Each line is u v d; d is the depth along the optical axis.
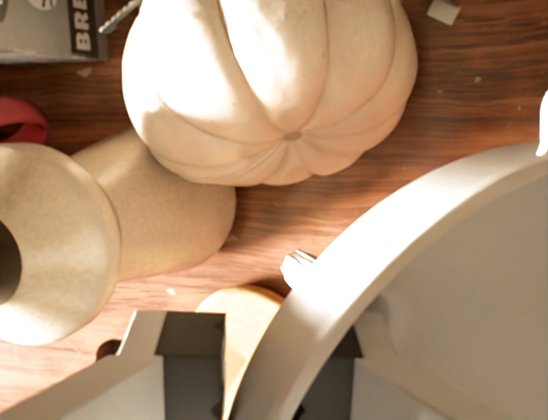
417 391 0.084
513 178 0.085
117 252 0.211
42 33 0.274
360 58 0.209
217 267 0.330
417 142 0.291
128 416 0.087
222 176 0.251
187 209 0.271
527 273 0.152
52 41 0.280
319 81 0.207
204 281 0.334
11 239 0.192
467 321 0.167
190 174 0.249
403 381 0.086
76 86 0.333
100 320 0.356
